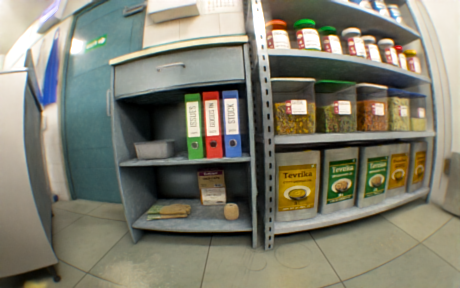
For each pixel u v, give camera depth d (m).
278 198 0.796
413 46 0.739
